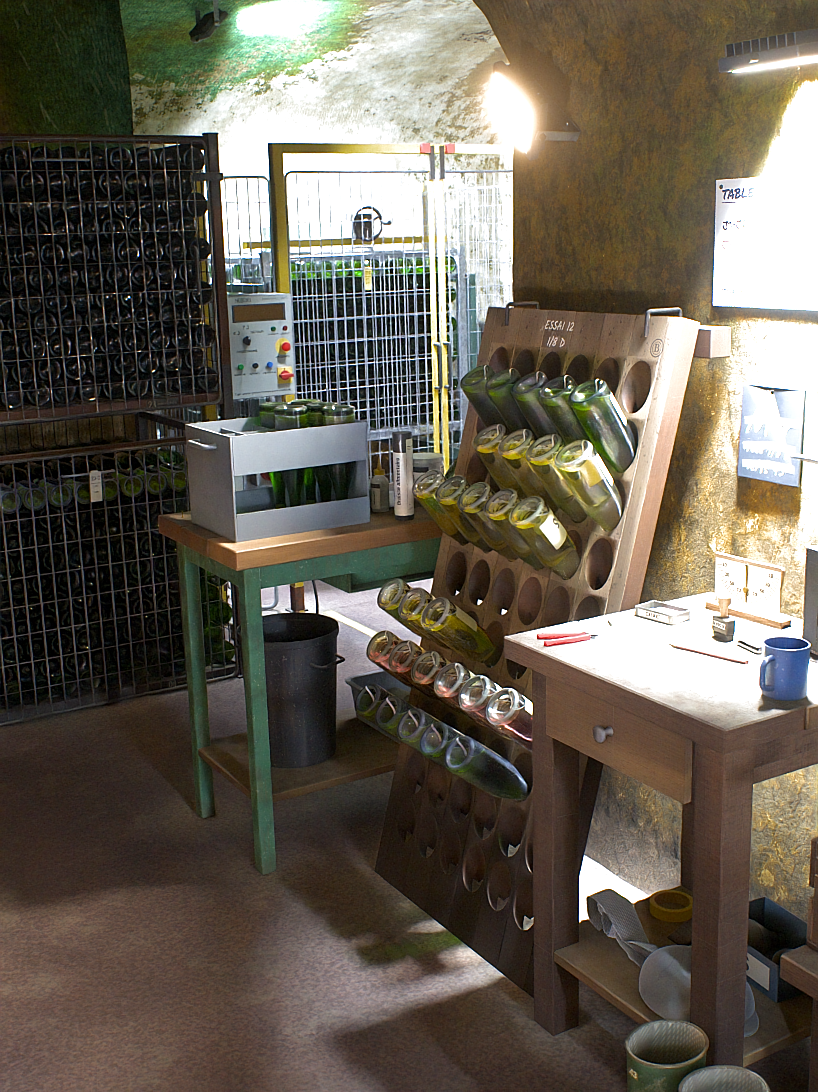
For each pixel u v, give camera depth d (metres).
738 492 2.845
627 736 2.349
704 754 2.208
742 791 2.203
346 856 3.570
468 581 3.269
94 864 3.569
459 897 3.152
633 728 2.331
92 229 4.481
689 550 3.007
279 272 5.536
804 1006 2.483
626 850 3.380
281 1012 2.862
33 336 4.425
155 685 4.873
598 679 2.367
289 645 3.503
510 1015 2.826
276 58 6.994
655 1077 2.042
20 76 5.398
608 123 3.035
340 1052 2.715
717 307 2.818
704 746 2.205
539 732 2.625
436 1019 2.819
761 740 2.149
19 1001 2.932
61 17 5.442
